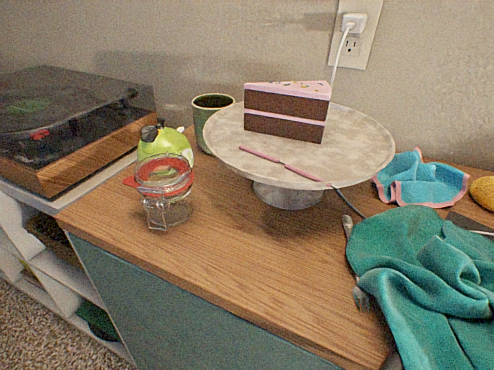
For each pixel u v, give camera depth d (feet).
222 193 1.524
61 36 2.767
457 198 1.504
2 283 4.266
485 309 0.859
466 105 1.612
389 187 1.484
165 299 1.306
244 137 1.338
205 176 1.647
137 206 1.434
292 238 1.275
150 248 1.221
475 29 1.425
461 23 1.437
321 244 1.249
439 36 1.502
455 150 1.761
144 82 2.608
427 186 1.460
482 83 1.528
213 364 1.493
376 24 1.584
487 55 1.458
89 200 1.467
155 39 2.304
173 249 1.218
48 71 3.154
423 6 1.466
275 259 1.182
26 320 3.825
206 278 1.106
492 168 1.724
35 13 2.756
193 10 2.029
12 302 4.027
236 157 1.196
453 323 0.898
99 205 1.437
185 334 1.438
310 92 1.175
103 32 2.506
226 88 2.254
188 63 2.287
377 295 0.949
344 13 1.622
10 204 2.690
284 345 1.029
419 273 0.973
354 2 1.574
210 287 1.075
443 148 1.785
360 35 1.645
